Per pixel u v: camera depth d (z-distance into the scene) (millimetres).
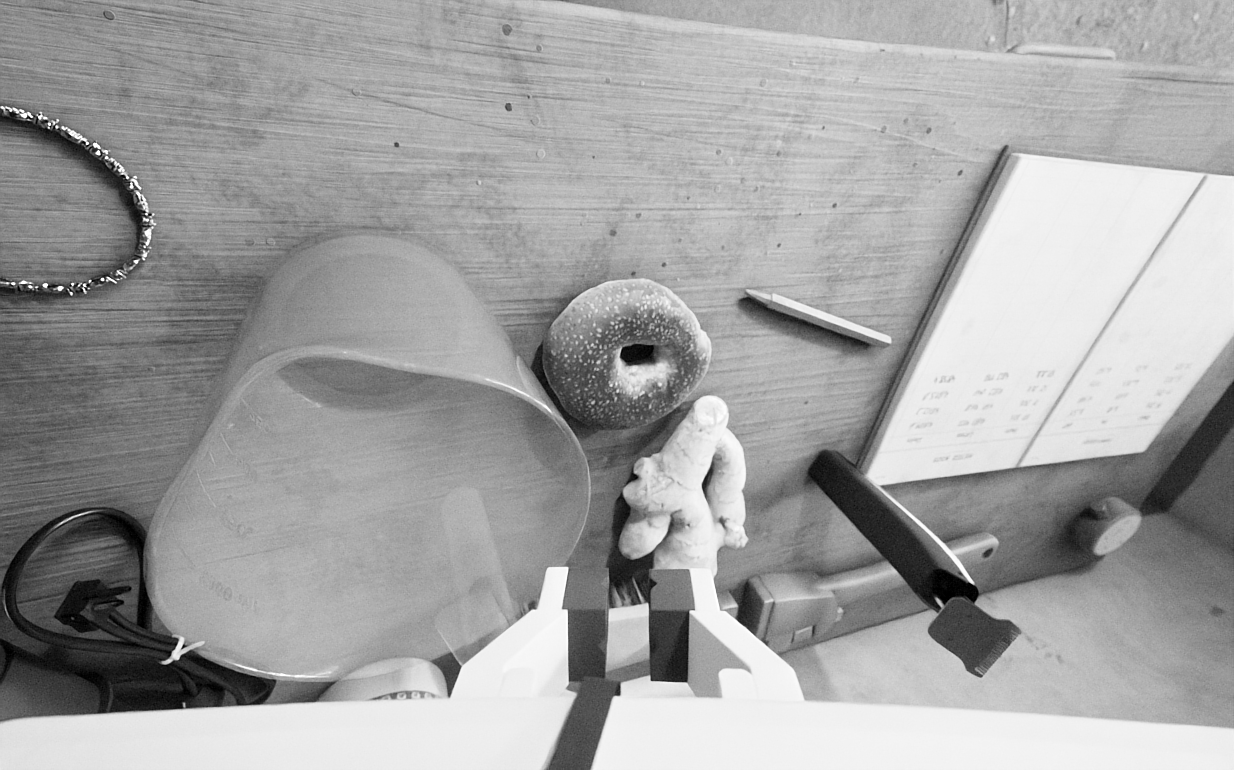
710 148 326
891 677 650
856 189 377
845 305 423
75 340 263
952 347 473
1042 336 509
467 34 259
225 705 388
